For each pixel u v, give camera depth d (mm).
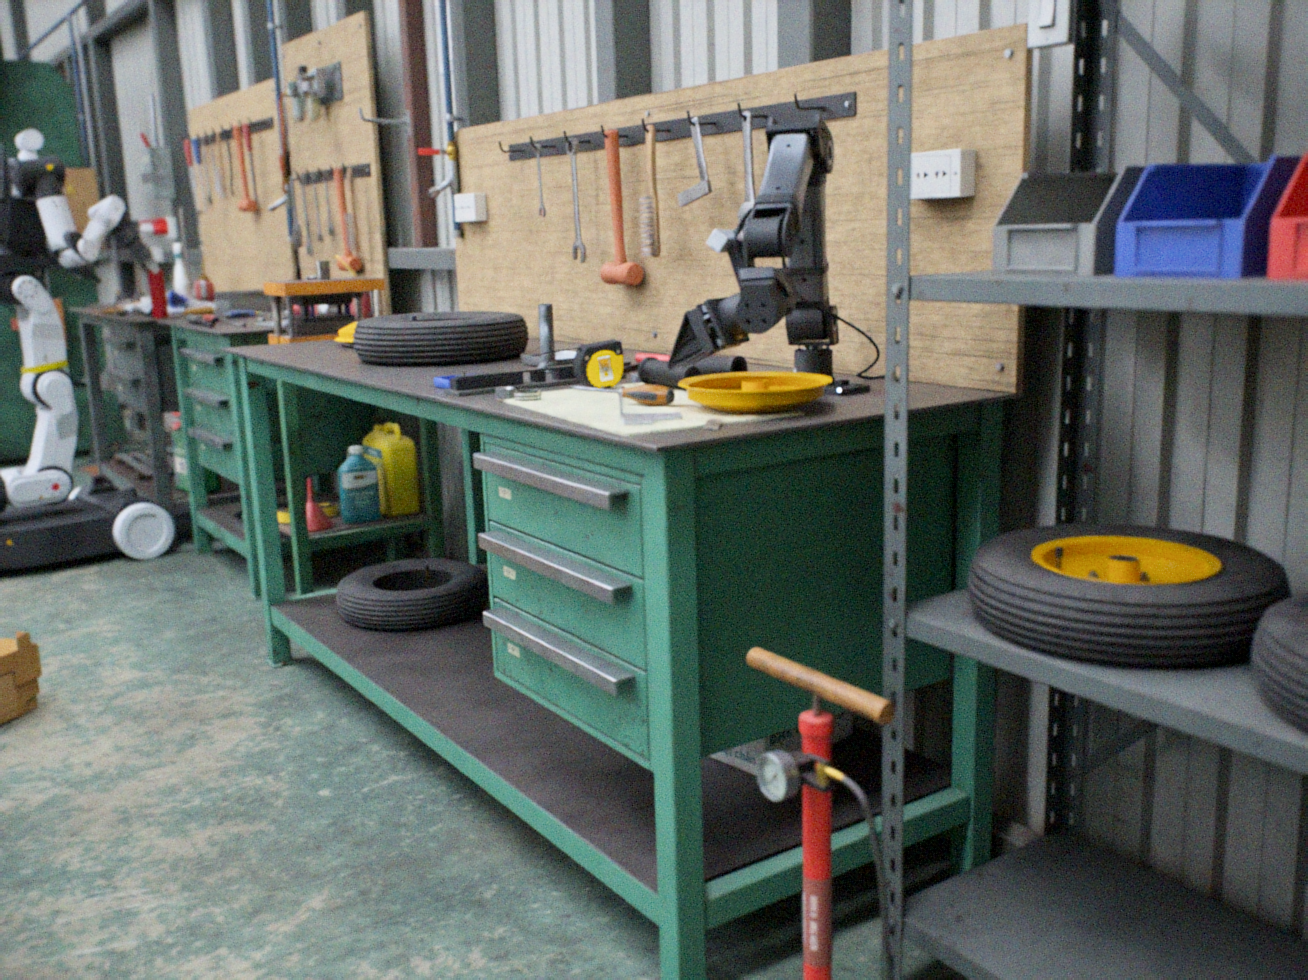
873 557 1933
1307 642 1251
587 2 3011
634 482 1687
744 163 2317
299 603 3277
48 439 4408
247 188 4900
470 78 3361
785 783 1460
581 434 1711
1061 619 1457
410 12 3714
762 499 1786
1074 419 1862
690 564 1663
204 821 2440
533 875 2196
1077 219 1633
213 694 3121
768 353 2418
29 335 4334
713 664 1781
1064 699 1954
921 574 2001
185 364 4356
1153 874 1853
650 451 1636
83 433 6603
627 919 2047
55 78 6322
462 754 2327
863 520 1908
